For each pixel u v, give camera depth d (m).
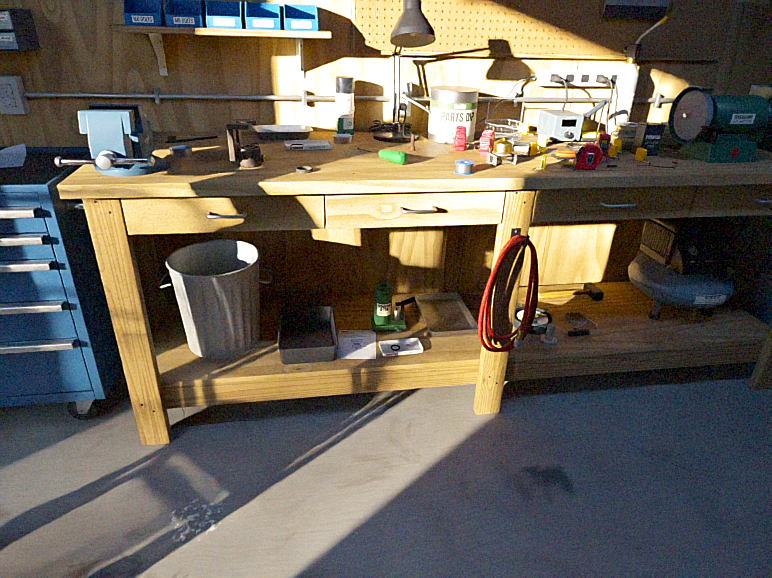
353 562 1.410
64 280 1.553
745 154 1.724
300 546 1.447
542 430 1.883
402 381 1.865
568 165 1.631
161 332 1.971
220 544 1.446
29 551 1.414
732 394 2.102
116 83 1.803
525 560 1.431
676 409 2.009
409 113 1.963
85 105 1.818
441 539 1.479
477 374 1.906
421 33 1.618
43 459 1.697
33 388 1.699
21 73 1.746
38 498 1.564
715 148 1.702
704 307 2.057
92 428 1.825
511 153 1.604
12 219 1.454
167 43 1.774
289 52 1.846
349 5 1.810
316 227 1.511
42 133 1.836
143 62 1.787
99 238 1.424
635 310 2.232
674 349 2.009
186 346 1.894
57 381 1.702
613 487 1.664
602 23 1.951
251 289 1.799
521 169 1.572
